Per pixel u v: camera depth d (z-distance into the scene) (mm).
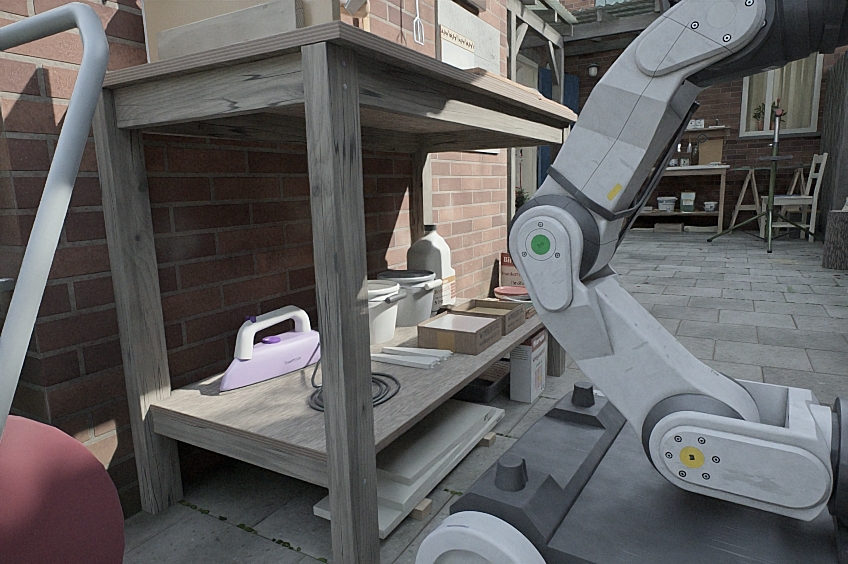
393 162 1873
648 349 777
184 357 1196
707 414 719
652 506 801
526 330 1543
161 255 1132
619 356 801
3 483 487
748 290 3153
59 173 483
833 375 1772
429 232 1835
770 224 4850
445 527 736
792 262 4135
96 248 1015
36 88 912
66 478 534
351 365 799
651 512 787
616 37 7171
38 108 917
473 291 2530
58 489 528
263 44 758
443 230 2229
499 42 2580
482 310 1643
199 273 1216
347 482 817
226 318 1289
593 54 7347
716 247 5175
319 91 724
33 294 469
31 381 974
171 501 1139
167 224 1139
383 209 1838
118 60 1029
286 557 969
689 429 718
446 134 1912
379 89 827
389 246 1884
